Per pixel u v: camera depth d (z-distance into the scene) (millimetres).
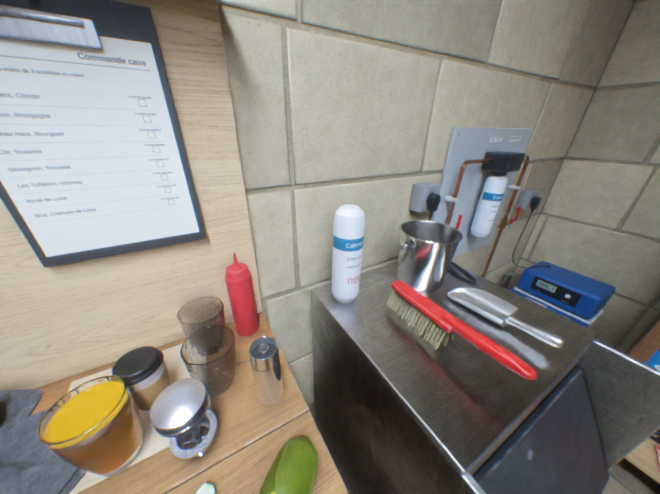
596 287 1090
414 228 673
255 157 483
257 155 483
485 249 1183
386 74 550
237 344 528
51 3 275
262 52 419
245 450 354
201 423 373
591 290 1069
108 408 302
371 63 523
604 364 489
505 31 674
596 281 1134
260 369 366
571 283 1117
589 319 1090
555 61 843
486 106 762
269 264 602
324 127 529
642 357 830
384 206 718
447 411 355
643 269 1063
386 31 510
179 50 350
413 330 498
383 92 565
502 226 1063
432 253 556
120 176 364
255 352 384
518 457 393
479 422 342
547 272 1202
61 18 276
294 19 424
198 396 310
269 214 547
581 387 508
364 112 562
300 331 760
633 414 468
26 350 406
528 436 410
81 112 319
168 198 406
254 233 548
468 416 349
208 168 429
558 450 445
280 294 663
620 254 1112
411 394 377
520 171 1040
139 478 325
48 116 307
